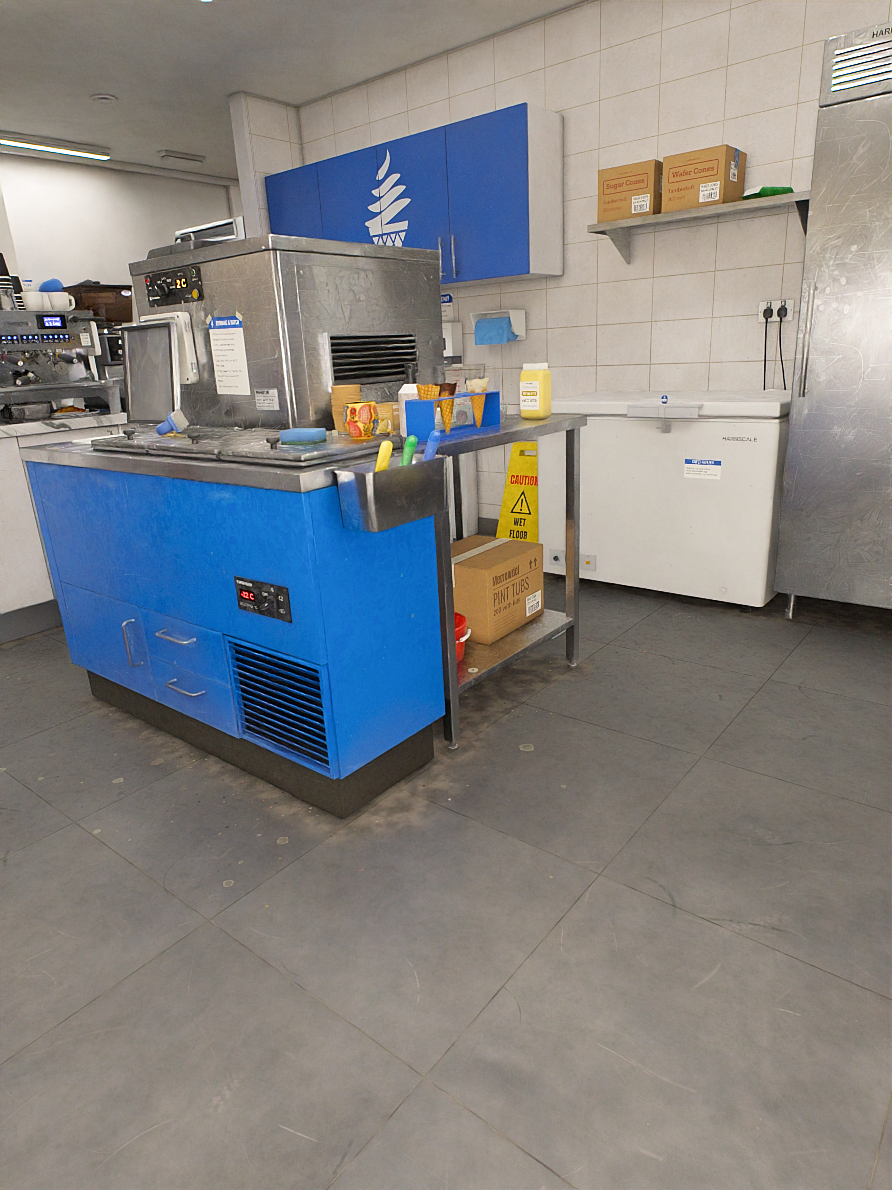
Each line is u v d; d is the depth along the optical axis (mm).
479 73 3848
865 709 2289
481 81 3854
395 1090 1189
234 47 3728
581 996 1341
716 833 1758
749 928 1474
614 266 3690
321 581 1640
